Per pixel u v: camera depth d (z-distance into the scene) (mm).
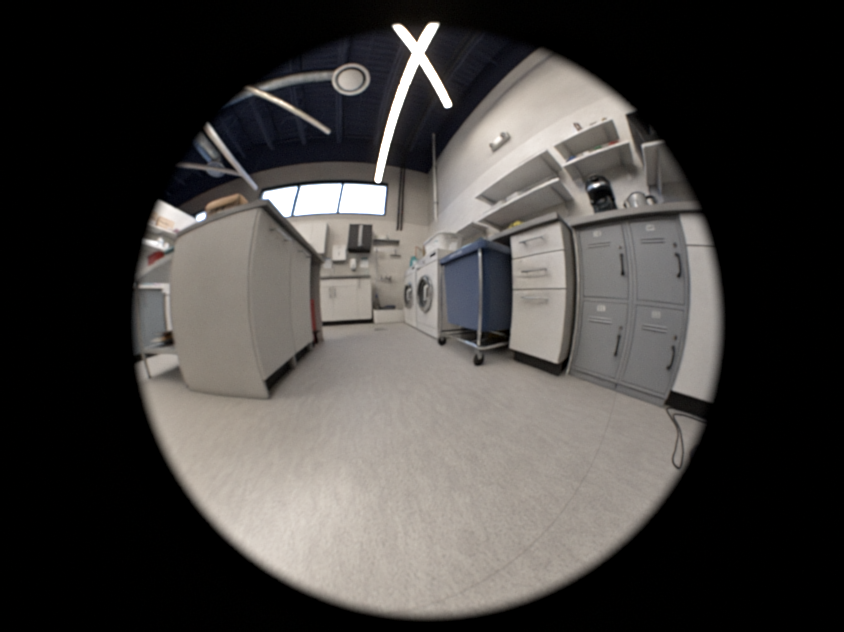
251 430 245
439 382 757
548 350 690
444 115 1839
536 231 673
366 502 181
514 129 835
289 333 716
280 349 596
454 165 2116
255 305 403
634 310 321
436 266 1519
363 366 928
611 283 422
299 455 251
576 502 99
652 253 188
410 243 3414
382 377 799
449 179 2360
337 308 2477
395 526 136
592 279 517
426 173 3237
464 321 1118
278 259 557
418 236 3462
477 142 1433
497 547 76
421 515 165
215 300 279
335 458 282
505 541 84
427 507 185
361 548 76
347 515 139
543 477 202
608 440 200
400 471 279
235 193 1215
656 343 211
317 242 2354
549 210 947
